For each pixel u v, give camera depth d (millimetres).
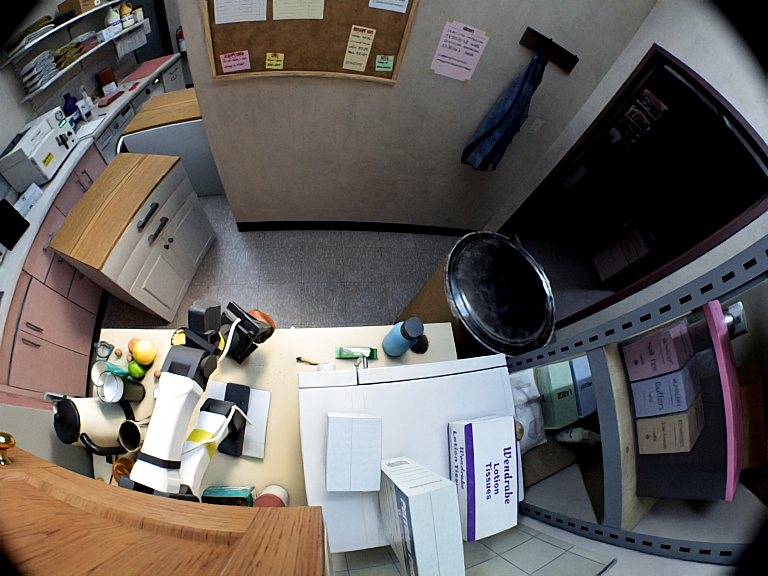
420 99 1063
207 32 564
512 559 309
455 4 601
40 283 708
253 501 501
